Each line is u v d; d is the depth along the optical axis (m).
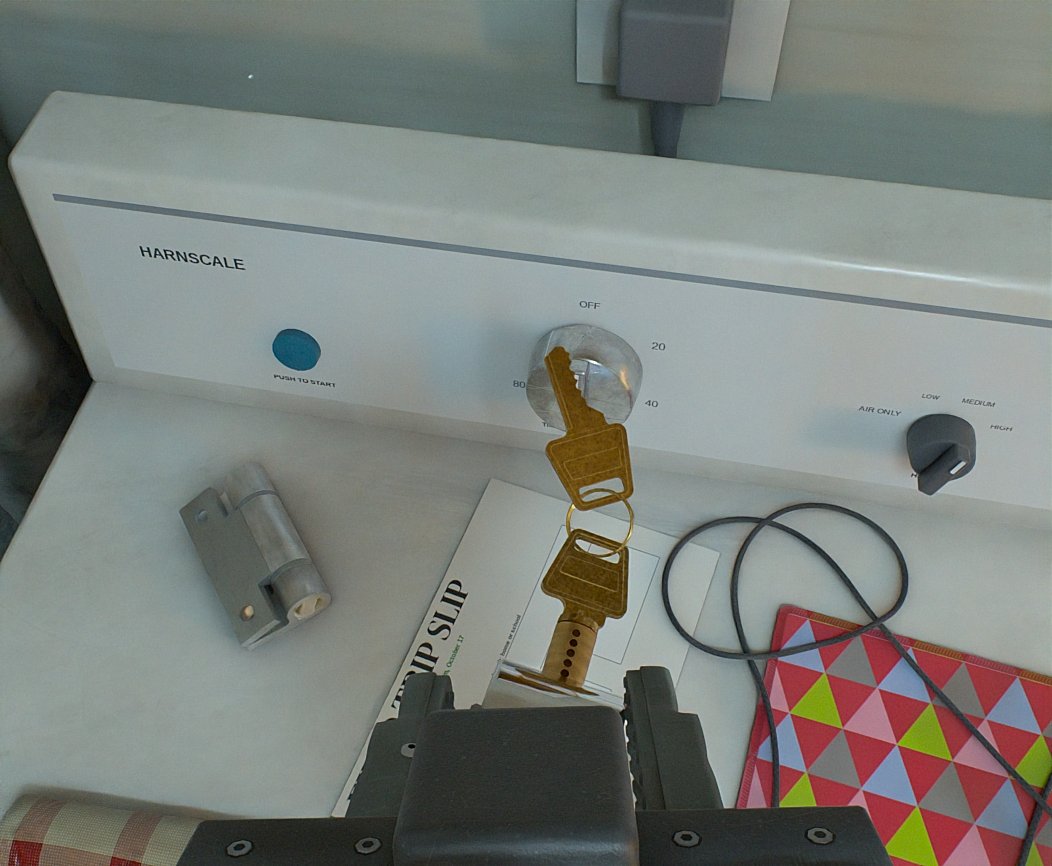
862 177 0.671
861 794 0.527
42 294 0.892
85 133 0.584
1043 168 0.636
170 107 0.592
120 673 0.584
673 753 0.217
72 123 0.589
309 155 0.565
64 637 0.597
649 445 0.621
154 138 0.579
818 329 0.537
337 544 0.619
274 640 0.589
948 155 0.643
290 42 0.676
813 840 0.166
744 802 0.528
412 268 0.566
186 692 0.576
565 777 0.148
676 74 0.579
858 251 0.511
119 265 0.612
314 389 0.650
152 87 0.736
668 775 0.209
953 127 0.625
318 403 0.659
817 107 0.633
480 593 0.597
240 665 0.583
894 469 0.593
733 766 0.540
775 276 0.521
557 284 0.553
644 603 0.588
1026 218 0.516
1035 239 0.509
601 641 0.578
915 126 0.630
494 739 0.159
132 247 0.600
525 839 0.136
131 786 0.550
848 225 0.520
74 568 0.619
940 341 0.526
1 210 0.825
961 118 0.619
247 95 0.723
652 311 0.552
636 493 0.627
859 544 0.602
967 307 0.510
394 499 0.633
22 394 0.671
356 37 0.662
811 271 0.514
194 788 0.548
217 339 0.637
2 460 0.705
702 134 0.669
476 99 0.684
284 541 0.593
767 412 0.583
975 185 0.658
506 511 0.624
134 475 0.651
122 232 0.593
